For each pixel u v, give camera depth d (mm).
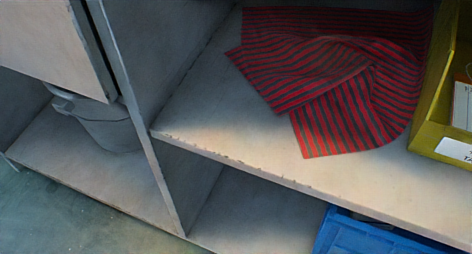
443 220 409
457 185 433
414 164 452
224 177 904
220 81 542
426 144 442
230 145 478
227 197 873
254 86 533
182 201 717
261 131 489
